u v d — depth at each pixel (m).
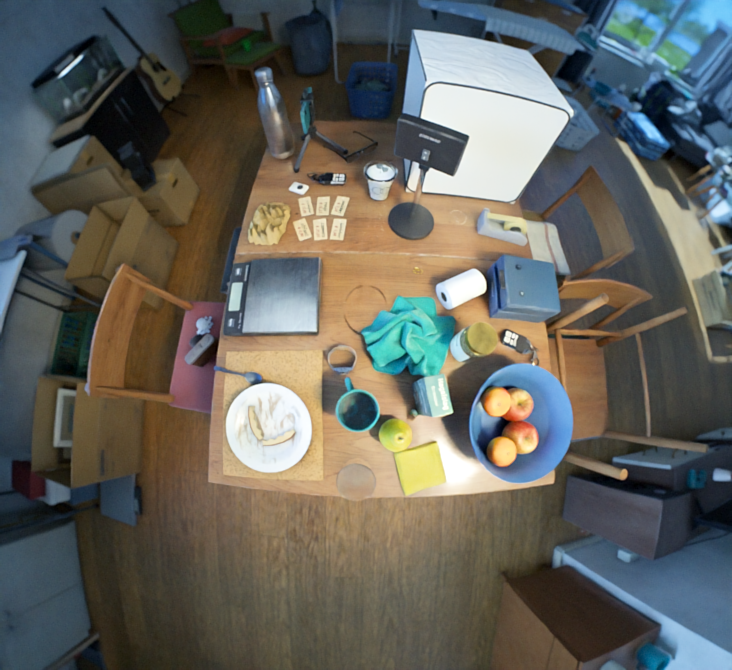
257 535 1.160
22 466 0.784
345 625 1.033
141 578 1.040
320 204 0.745
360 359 0.636
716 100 1.509
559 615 0.658
